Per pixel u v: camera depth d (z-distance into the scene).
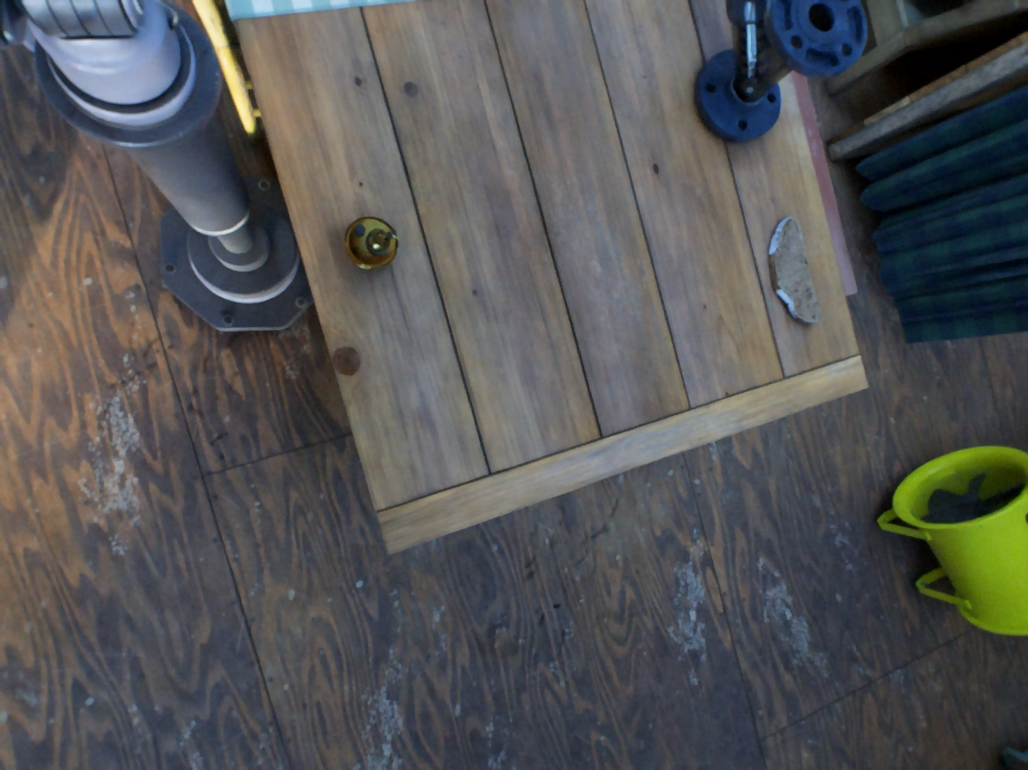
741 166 1.054
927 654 2.089
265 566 1.513
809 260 1.089
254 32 0.840
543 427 0.940
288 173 0.847
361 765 1.562
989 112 1.544
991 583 1.773
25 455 1.380
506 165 0.936
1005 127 1.546
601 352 0.971
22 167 1.394
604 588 1.764
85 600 1.404
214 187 0.909
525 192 0.943
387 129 0.887
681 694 1.823
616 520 1.780
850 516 2.015
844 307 1.107
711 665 1.854
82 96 0.625
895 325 2.091
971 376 2.181
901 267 1.874
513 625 1.685
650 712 1.793
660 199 1.009
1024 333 2.261
